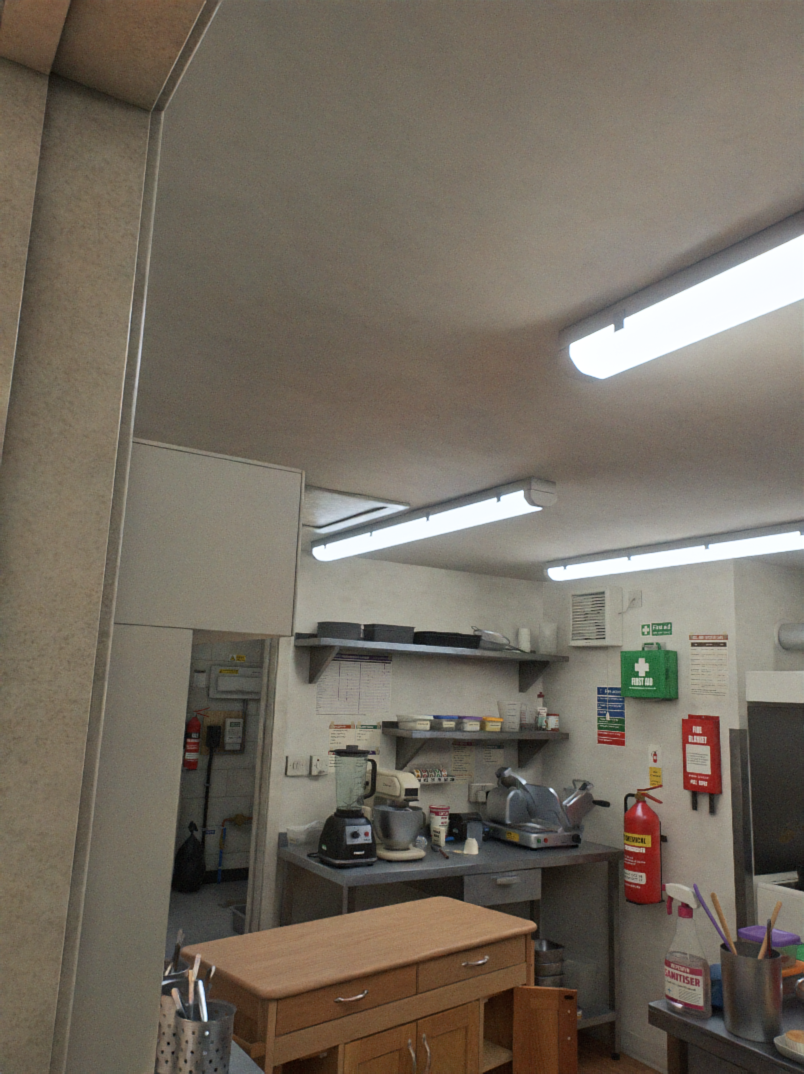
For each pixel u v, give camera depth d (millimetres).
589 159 1024
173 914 5899
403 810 3631
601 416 1947
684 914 1973
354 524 3332
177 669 621
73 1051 552
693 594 3892
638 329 1336
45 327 542
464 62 876
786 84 892
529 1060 2614
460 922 2696
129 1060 569
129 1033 571
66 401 543
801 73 876
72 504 536
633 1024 3875
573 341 1460
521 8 806
